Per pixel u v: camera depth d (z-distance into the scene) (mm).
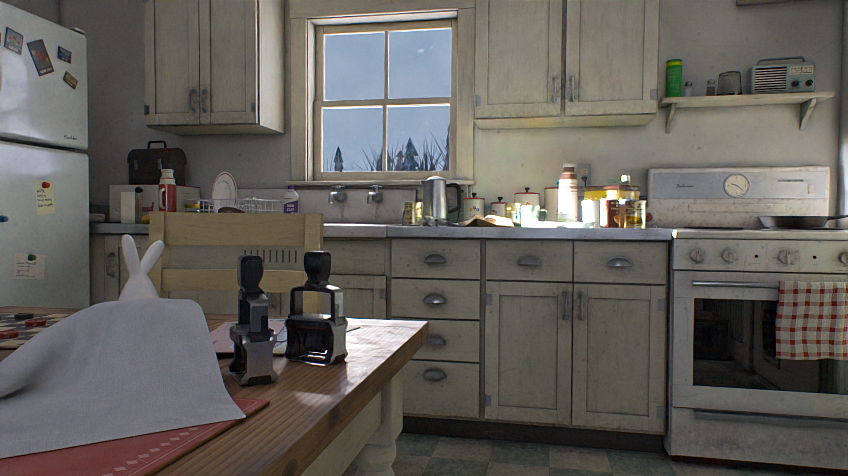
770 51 2820
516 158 3051
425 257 2537
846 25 2730
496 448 2502
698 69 2880
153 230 1421
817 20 2781
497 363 2494
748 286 2196
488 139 3075
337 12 3187
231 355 827
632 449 2489
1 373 615
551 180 3021
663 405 2375
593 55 2667
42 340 671
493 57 2749
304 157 3246
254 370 674
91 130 3505
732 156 2861
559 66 2687
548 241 2442
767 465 2330
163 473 445
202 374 659
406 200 3127
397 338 951
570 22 2674
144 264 1002
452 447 2509
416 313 2553
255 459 470
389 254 2590
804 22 2791
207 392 628
